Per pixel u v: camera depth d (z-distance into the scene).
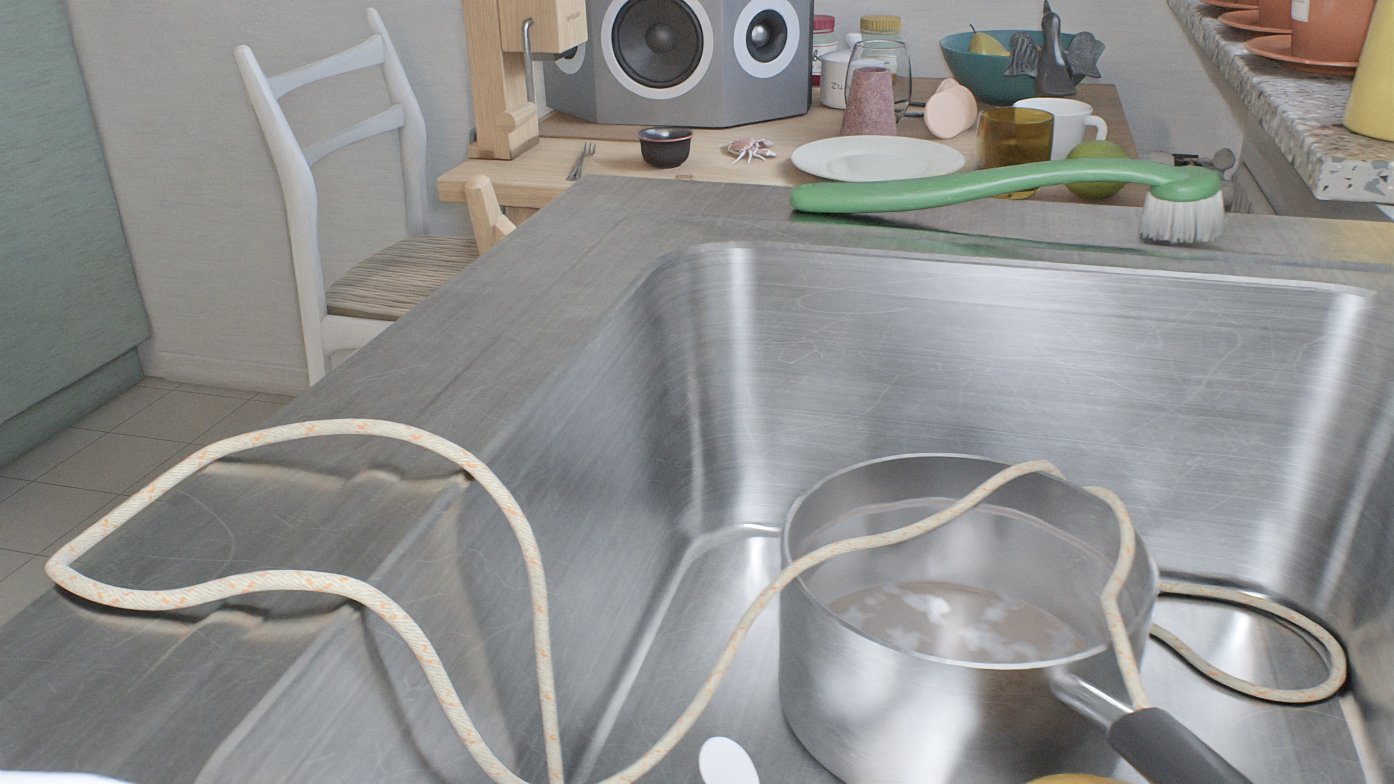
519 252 0.575
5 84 2.025
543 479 0.431
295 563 0.324
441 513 0.355
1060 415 0.569
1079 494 0.518
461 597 0.369
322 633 0.298
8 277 2.075
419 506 0.353
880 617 0.561
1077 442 0.572
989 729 0.422
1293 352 0.526
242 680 0.281
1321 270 0.527
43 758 0.262
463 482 0.370
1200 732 0.493
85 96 2.204
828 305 0.579
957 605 0.569
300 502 0.361
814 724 0.470
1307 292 0.514
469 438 0.393
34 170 2.106
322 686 0.295
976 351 0.567
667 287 0.566
